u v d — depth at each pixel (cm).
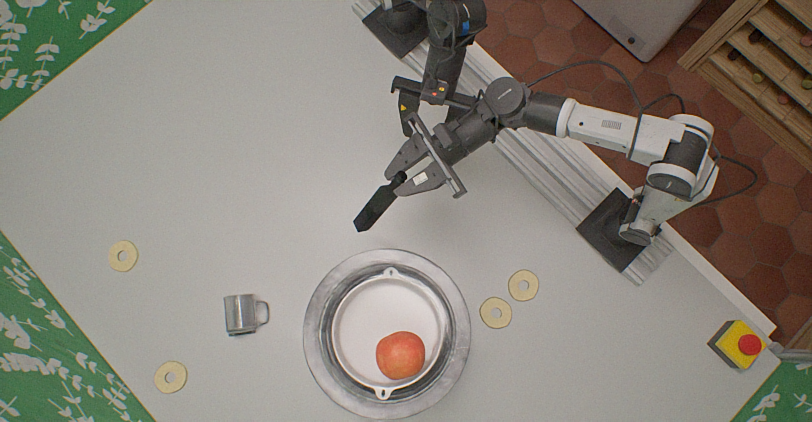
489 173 118.8
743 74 189.8
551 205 117.5
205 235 115.5
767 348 111.6
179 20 125.7
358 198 117.4
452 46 80.3
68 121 120.5
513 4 209.3
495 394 109.4
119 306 112.3
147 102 121.5
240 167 118.6
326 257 114.8
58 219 115.9
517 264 114.8
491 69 124.2
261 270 114.1
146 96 121.8
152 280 113.5
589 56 204.9
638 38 192.1
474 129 82.0
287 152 119.4
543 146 120.2
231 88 122.4
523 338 111.7
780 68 177.3
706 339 111.9
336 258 114.8
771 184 195.2
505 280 114.1
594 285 114.0
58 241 115.0
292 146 119.7
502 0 209.4
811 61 163.0
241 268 114.1
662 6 173.4
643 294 113.7
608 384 109.9
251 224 116.1
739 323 107.3
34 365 89.2
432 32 82.4
